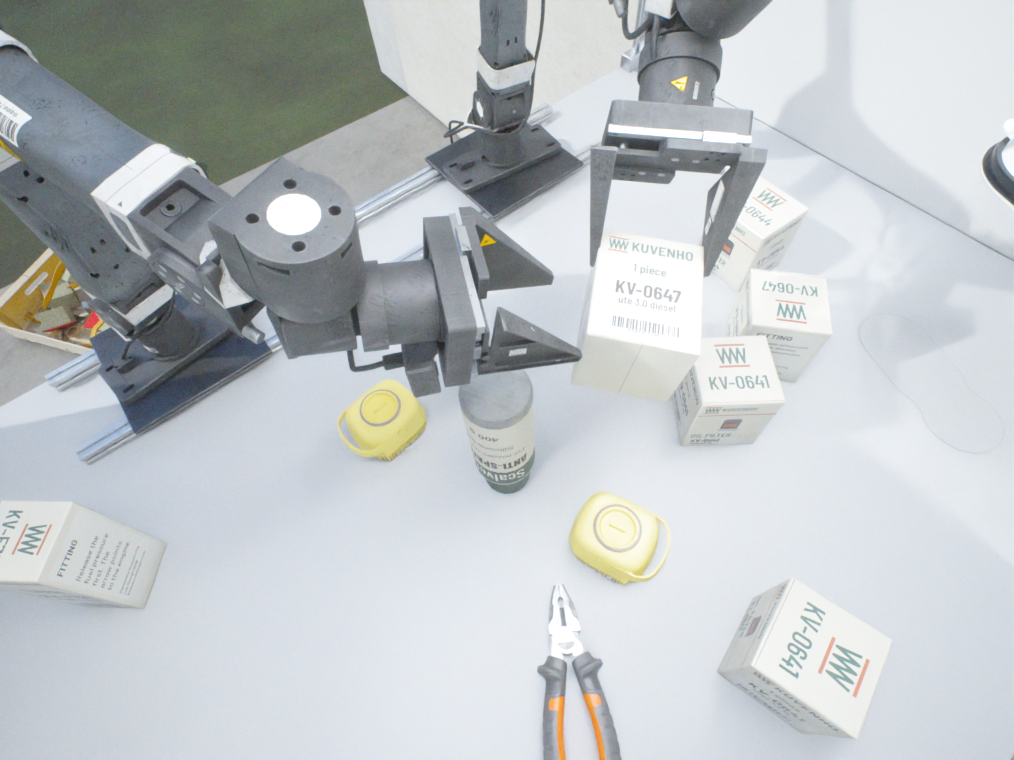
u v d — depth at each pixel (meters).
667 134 0.390
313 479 0.661
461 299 0.348
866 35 0.765
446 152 0.923
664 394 0.465
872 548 0.588
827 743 0.503
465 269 0.362
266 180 0.287
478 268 0.357
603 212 0.425
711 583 0.578
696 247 0.450
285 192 0.286
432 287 0.358
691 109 0.388
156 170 0.342
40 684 0.561
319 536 0.625
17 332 1.702
